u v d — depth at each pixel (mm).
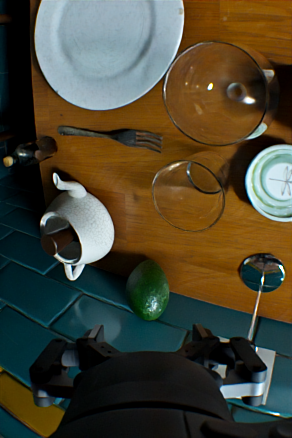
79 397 91
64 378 142
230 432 56
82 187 431
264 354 261
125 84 348
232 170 351
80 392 96
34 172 1115
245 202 360
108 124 406
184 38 305
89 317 439
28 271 543
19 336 391
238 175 350
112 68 354
